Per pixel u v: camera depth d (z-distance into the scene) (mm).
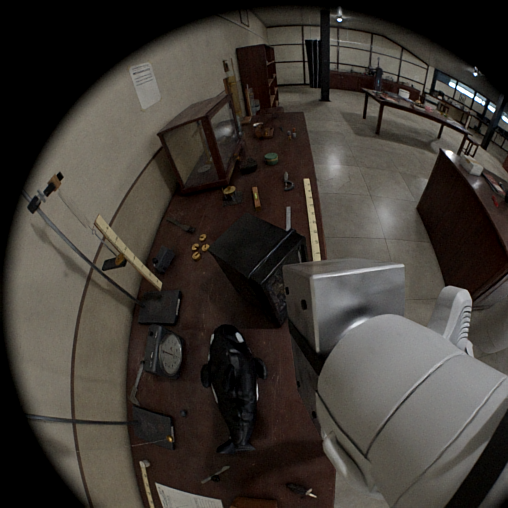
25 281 182
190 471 507
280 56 3611
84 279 452
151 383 635
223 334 616
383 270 123
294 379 640
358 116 3253
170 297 739
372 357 85
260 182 984
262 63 1491
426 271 1745
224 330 627
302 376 175
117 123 390
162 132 588
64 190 275
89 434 334
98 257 521
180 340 663
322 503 460
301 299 139
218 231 870
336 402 89
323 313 119
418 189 2204
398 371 72
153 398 613
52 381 250
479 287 1168
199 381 642
